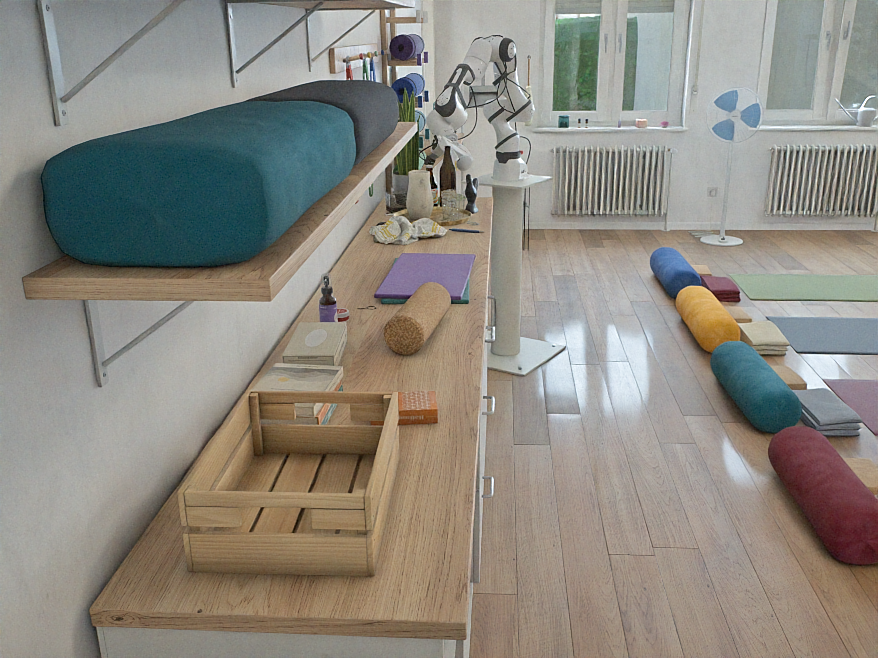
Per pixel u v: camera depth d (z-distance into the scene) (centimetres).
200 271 102.3
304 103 149.6
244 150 101.3
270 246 113.8
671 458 343.1
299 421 162.4
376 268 278.9
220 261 102.5
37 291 101.3
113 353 125.7
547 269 615.5
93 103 118.6
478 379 189.1
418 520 135.0
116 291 100.6
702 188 719.8
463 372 193.1
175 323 149.5
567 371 431.7
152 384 139.9
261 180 99.8
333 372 176.5
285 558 121.0
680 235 710.6
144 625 115.5
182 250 101.8
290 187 110.0
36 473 105.1
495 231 430.2
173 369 148.9
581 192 728.1
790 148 694.5
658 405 391.3
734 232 718.3
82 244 102.8
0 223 96.9
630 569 273.1
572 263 630.3
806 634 242.8
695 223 728.9
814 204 717.6
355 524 118.4
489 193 734.0
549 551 283.1
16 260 100.2
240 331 187.0
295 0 172.2
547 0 689.6
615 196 727.2
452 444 159.6
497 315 443.7
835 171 695.8
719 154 709.5
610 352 456.1
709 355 450.1
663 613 252.3
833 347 457.5
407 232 313.5
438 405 176.3
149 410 138.9
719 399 396.7
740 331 469.2
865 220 719.0
